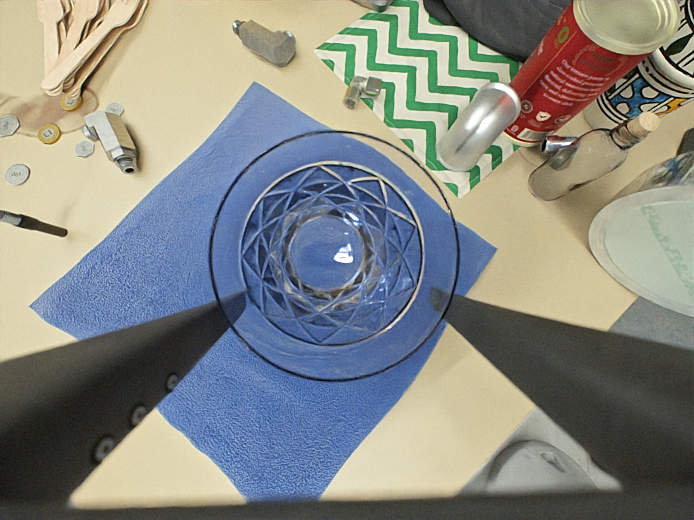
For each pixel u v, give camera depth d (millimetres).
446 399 250
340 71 316
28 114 303
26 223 241
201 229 276
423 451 242
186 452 241
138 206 279
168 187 283
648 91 246
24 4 333
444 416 248
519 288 270
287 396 245
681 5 214
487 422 247
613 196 290
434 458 241
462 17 312
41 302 260
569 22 202
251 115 301
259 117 301
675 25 191
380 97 310
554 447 405
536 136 282
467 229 274
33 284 268
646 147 301
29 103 306
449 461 241
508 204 287
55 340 258
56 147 297
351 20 331
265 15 332
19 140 298
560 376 50
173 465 239
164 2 335
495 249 271
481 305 84
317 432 241
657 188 196
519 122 275
